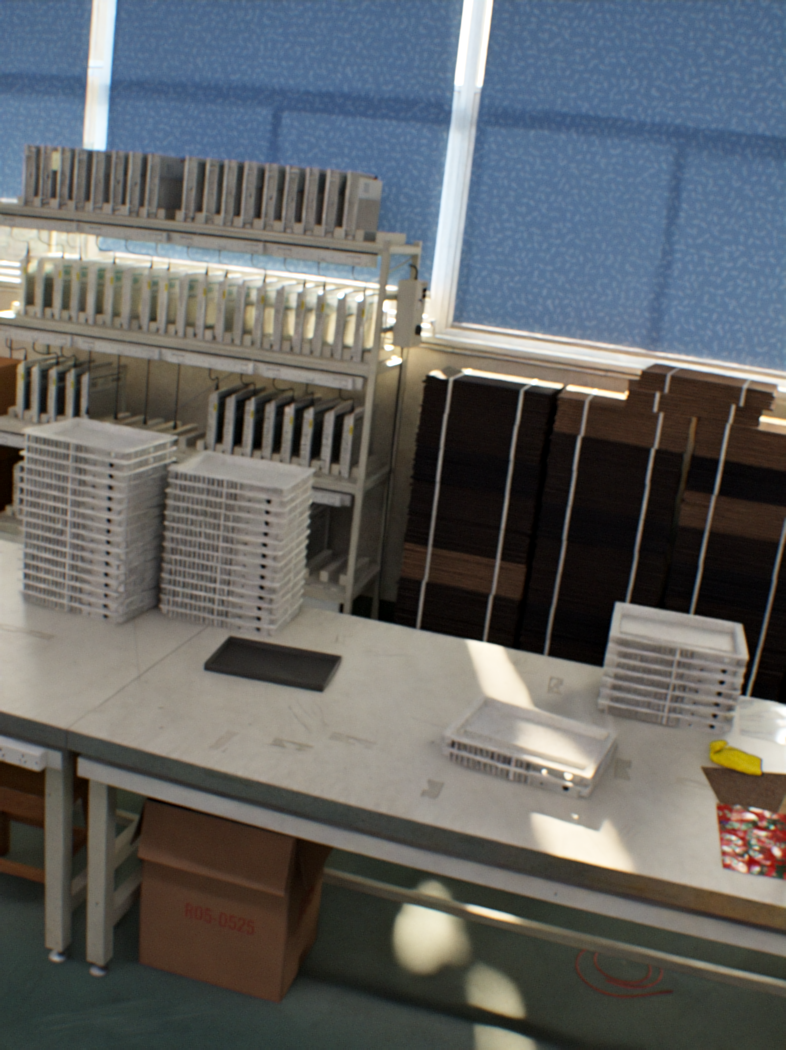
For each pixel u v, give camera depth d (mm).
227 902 2717
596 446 4456
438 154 4828
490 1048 2679
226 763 2481
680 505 4623
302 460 4840
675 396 4306
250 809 2467
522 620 4893
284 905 2676
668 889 2210
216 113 5067
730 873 2251
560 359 4921
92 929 2730
